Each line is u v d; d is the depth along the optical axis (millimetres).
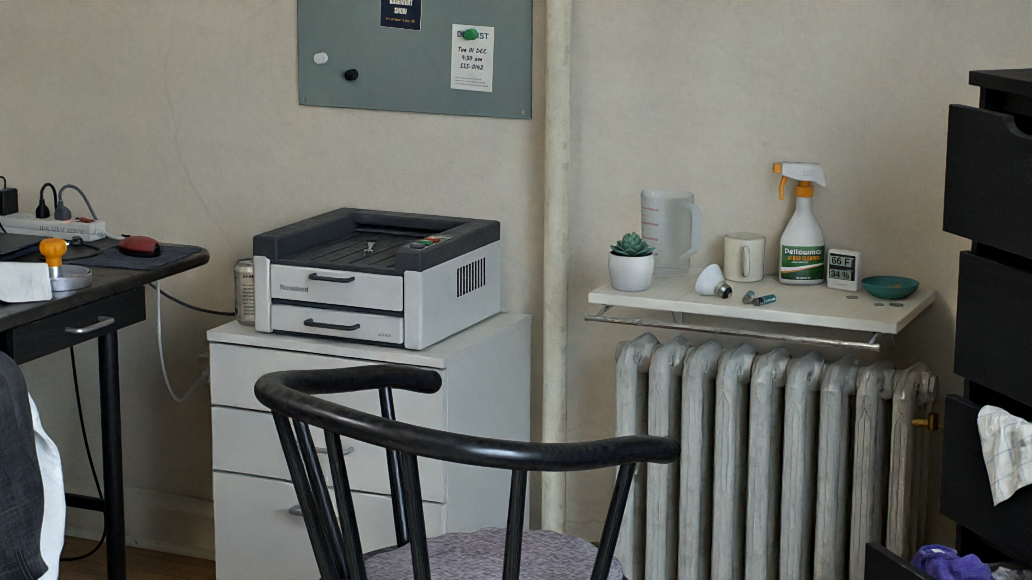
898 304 3543
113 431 4146
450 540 3094
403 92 4031
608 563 2816
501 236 4017
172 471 4462
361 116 4094
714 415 3750
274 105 4173
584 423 4021
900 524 3503
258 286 3796
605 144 3887
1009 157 2829
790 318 3488
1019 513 2903
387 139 4080
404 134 4062
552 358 3924
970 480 3017
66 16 4344
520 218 3992
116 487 4173
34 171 4459
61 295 3611
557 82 3808
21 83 4427
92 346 4486
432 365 3655
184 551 4448
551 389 3937
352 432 2664
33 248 3983
